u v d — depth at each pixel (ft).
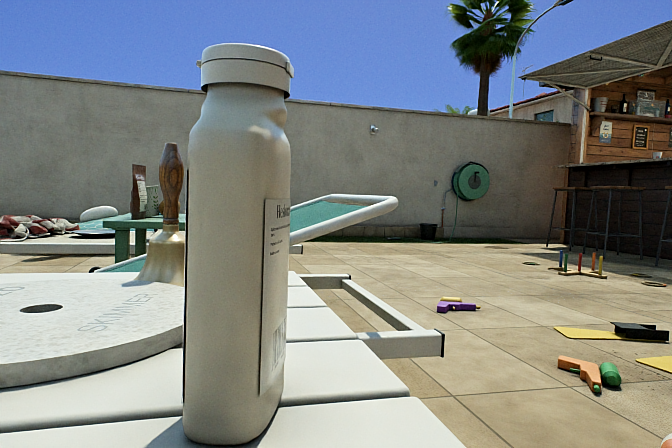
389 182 20.972
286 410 0.766
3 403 0.762
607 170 18.900
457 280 10.520
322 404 0.794
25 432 0.676
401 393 0.869
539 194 23.060
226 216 0.618
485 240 21.031
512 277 11.235
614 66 16.959
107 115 17.808
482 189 21.437
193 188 0.627
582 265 13.922
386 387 0.873
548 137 22.948
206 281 0.626
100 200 17.960
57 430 0.683
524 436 3.679
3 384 0.813
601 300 8.978
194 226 0.628
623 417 4.091
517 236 22.914
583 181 19.914
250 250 0.628
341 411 0.769
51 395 0.794
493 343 6.007
